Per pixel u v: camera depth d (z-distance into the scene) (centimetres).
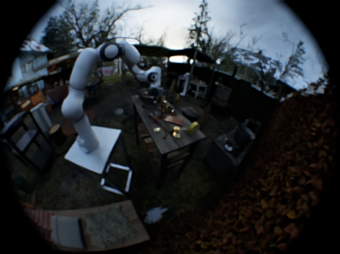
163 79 459.8
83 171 50.3
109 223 32.4
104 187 76.9
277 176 22.5
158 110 85.7
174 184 113.4
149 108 81.2
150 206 83.6
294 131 25.5
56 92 182.7
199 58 349.9
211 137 206.8
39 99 190.4
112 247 18.0
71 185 64.3
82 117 34.4
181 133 65.0
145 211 77.0
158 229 60.5
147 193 97.1
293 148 19.5
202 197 99.3
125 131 179.3
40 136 82.8
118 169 114.2
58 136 95.9
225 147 106.9
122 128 184.5
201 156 159.4
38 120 58.1
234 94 317.5
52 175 54.0
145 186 104.4
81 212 29.3
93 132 48.3
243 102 292.3
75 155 39.0
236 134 120.7
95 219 30.1
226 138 127.5
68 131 88.2
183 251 22.5
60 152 91.1
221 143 116.8
